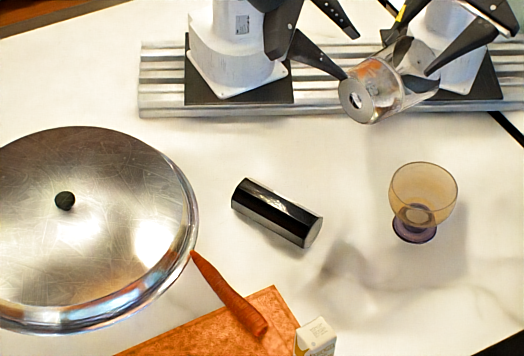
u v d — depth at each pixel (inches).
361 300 47.54
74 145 52.67
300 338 41.09
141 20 62.81
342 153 54.65
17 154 52.10
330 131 55.89
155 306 47.02
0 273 46.50
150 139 55.12
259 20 53.30
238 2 51.33
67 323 45.94
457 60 54.49
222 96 54.91
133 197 50.07
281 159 54.22
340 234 50.46
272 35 35.90
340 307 47.22
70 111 56.61
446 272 48.87
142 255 47.43
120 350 45.25
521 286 48.38
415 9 40.77
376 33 62.37
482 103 56.92
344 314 46.93
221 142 55.07
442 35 54.20
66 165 51.57
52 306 45.25
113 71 59.20
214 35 54.25
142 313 46.72
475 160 54.49
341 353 45.38
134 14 63.24
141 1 64.24
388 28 62.76
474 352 45.61
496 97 55.62
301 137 55.49
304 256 49.38
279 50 35.70
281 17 36.02
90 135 53.25
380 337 46.06
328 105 56.53
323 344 40.91
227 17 52.32
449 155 54.72
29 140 52.88
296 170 53.64
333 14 39.12
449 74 55.35
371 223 51.04
